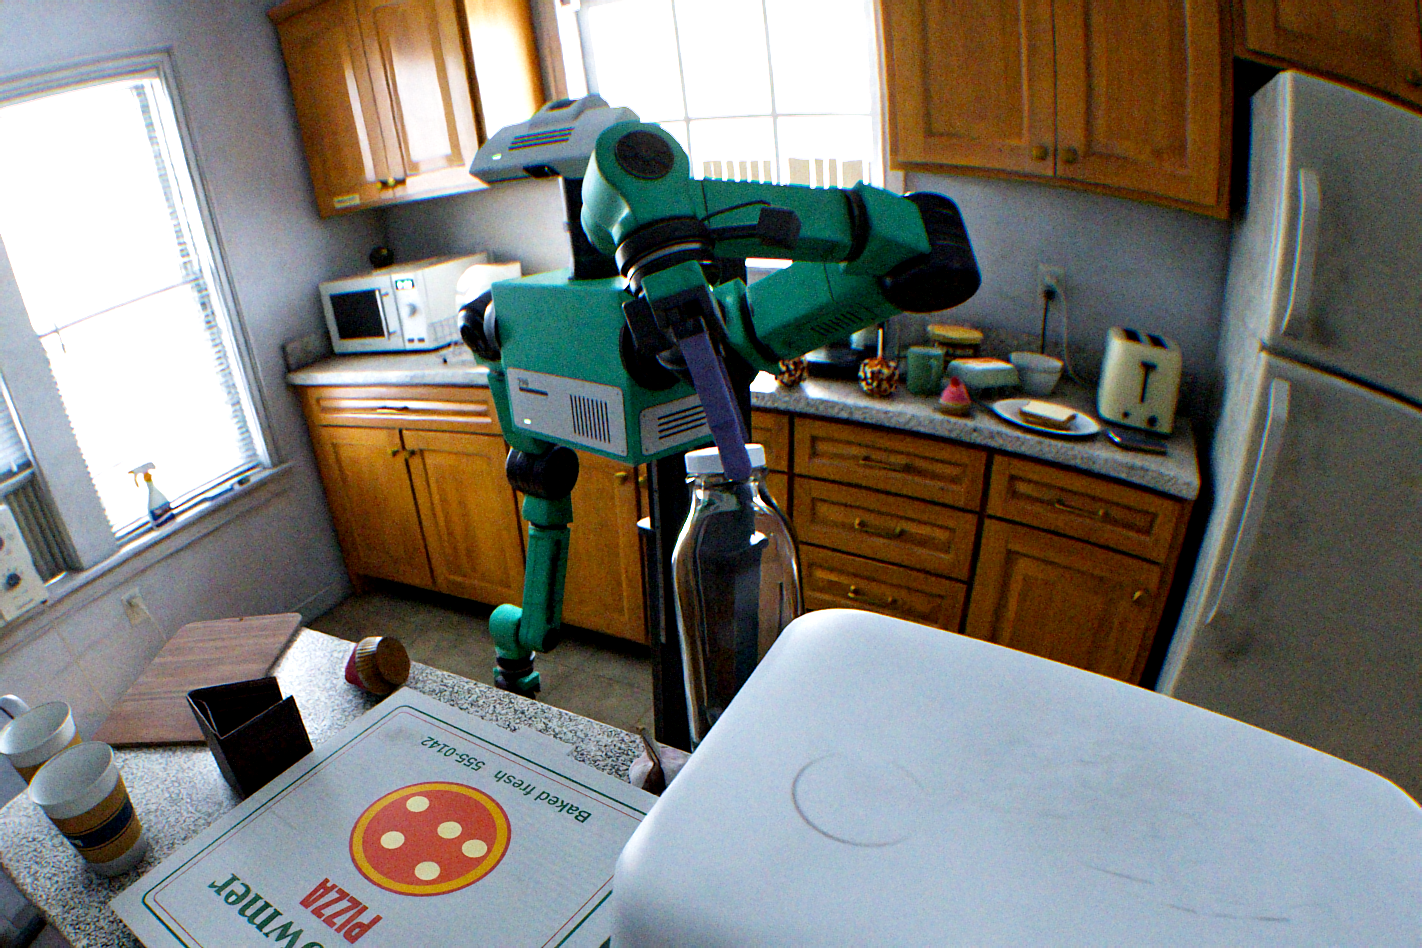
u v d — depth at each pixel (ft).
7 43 4.410
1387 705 3.051
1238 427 3.173
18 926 3.697
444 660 8.760
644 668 8.088
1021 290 5.020
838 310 2.047
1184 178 3.054
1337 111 1.544
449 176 6.438
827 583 6.030
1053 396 4.870
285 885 2.136
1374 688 3.076
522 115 6.140
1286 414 2.646
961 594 5.317
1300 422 2.696
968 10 3.164
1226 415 3.578
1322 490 2.795
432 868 2.099
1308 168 1.866
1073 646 4.936
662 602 4.148
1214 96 2.535
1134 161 3.213
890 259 1.765
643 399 2.766
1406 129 1.306
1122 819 0.837
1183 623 4.107
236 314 7.495
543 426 3.242
